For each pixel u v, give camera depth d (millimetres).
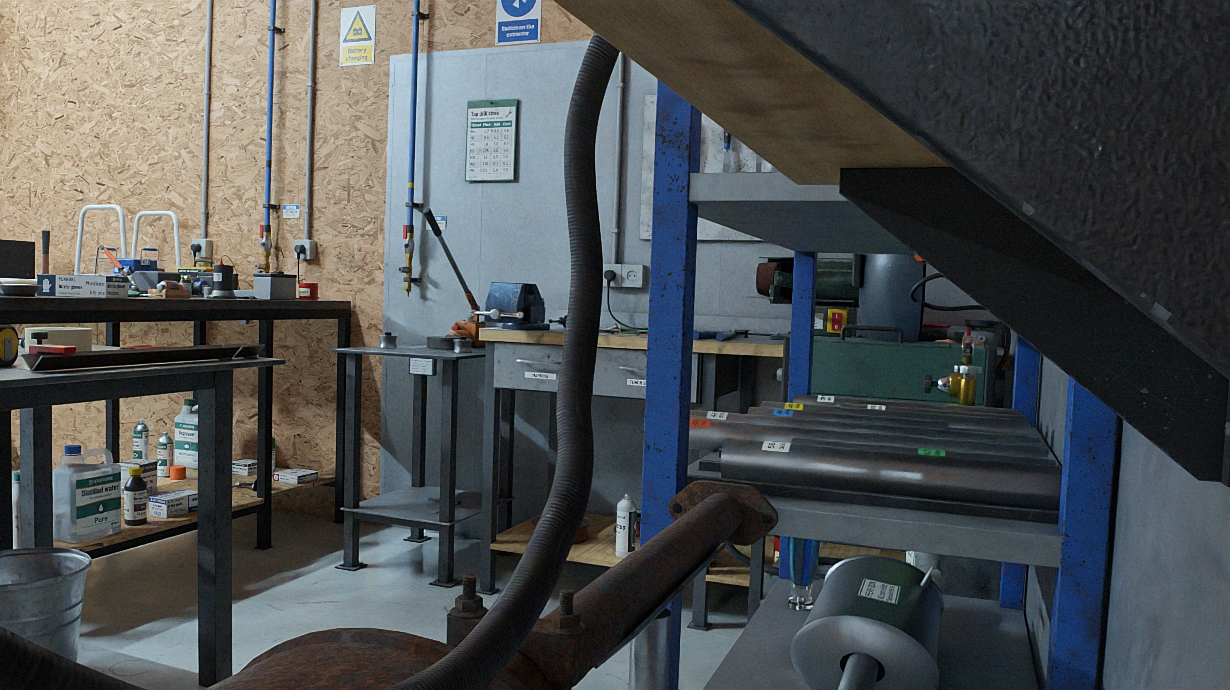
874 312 2338
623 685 2402
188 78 4249
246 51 4120
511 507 3605
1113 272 75
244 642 2580
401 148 3845
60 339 1885
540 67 3604
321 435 4048
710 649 2673
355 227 3941
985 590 1827
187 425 3984
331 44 3952
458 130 3745
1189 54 72
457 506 3410
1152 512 678
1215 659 493
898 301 2287
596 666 598
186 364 1751
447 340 3446
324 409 4036
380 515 3247
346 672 350
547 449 3656
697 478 1022
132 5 4363
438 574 3183
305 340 4059
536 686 465
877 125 415
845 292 2909
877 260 2324
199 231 4256
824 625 1236
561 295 3609
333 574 3241
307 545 3592
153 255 4365
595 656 542
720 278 3380
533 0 3601
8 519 2513
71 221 4560
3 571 1959
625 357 2878
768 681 1322
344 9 3919
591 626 547
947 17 79
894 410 1476
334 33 3945
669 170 962
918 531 889
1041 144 76
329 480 3926
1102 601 830
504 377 3032
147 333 4398
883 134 436
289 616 2804
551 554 278
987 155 78
